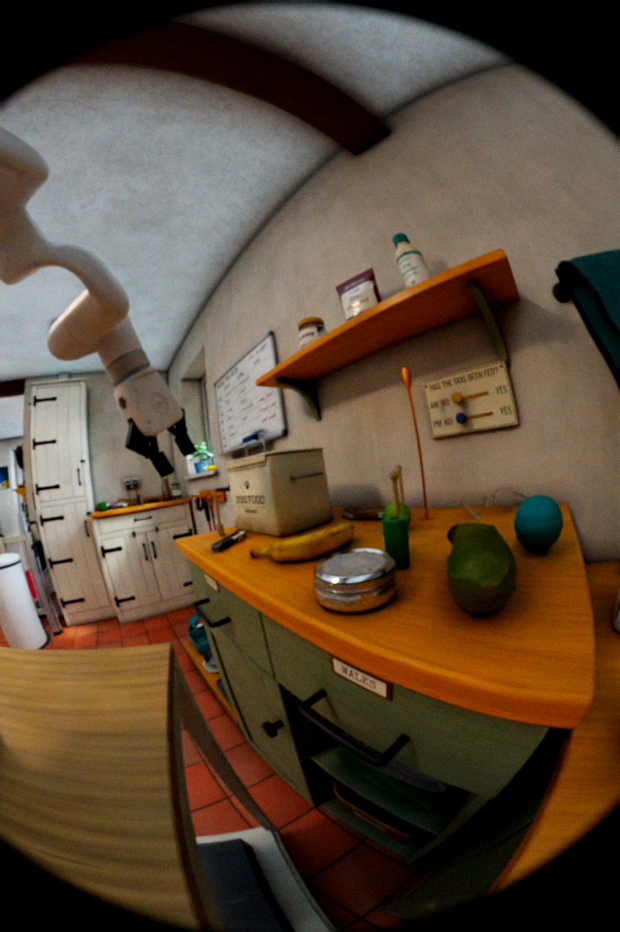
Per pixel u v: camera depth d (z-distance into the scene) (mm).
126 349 336
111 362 333
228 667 544
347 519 600
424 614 179
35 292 785
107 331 279
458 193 316
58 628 1369
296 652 264
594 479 265
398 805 171
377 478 684
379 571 208
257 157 522
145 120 227
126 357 338
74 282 885
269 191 713
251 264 1039
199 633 1287
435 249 428
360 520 567
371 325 477
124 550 1720
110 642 1330
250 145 459
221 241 984
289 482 537
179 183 572
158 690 169
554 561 172
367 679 178
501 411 403
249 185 665
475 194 286
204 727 233
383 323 469
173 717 149
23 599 1060
